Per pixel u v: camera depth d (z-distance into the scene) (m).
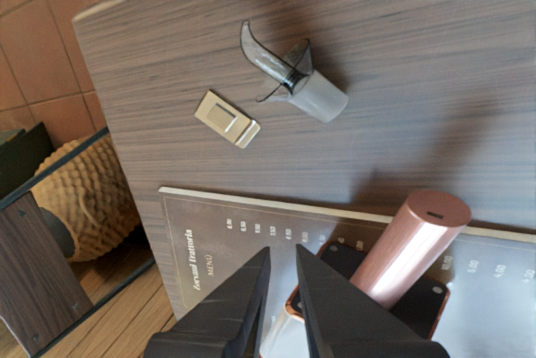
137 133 0.424
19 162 1.636
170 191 0.437
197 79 0.347
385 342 0.093
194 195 0.418
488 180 0.265
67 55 1.384
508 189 0.262
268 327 0.470
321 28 0.271
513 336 0.308
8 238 0.870
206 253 0.458
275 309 0.445
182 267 0.499
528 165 0.249
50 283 0.950
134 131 0.424
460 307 0.319
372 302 0.113
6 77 1.644
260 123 0.336
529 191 0.256
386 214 0.318
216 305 0.131
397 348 0.089
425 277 0.316
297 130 0.321
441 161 0.275
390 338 0.100
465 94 0.247
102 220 1.296
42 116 1.654
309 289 0.125
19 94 1.659
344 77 0.280
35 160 1.682
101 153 1.369
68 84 1.461
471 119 0.252
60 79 1.470
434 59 0.246
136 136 0.427
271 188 0.367
